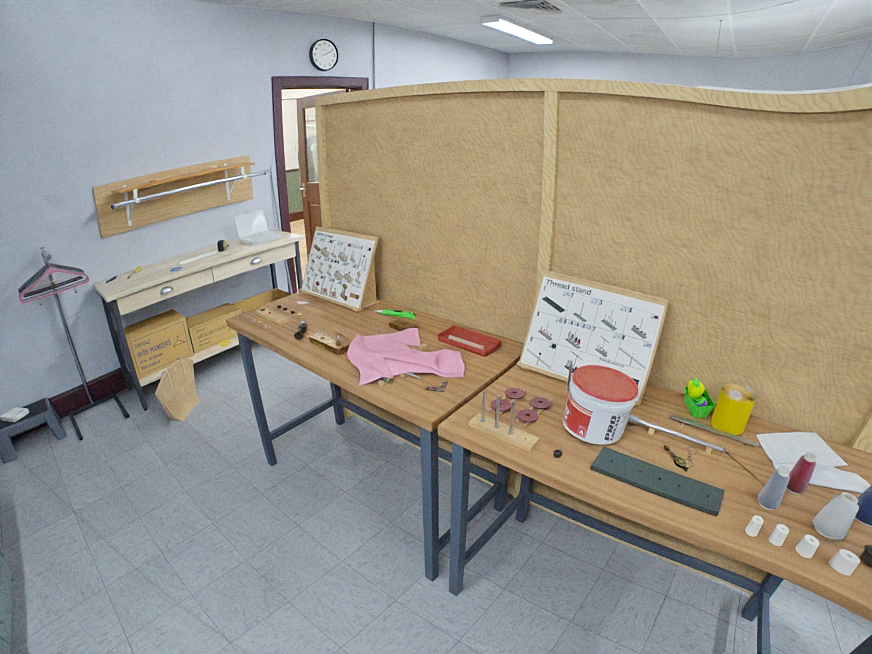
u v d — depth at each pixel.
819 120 0.879
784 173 0.972
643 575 1.614
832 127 0.869
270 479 2.220
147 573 1.577
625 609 1.475
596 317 1.409
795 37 3.148
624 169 1.285
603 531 1.687
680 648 1.280
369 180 1.981
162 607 1.439
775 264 1.070
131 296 2.477
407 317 1.937
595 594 1.564
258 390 2.132
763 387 1.197
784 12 2.647
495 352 1.655
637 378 1.319
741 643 1.268
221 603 1.505
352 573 1.713
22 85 1.976
